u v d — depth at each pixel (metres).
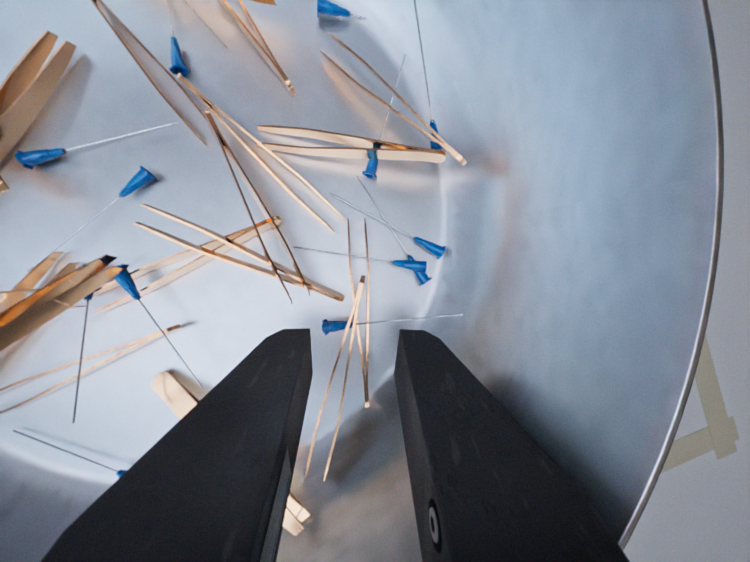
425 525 0.062
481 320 0.121
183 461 0.057
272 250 0.132
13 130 0.117
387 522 0.099
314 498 0.118
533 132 0.108
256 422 0.066
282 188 0.133
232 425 0.065
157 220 0.126
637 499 0.065
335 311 0.134
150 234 0.126
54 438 0.120
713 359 0.160
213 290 0.128
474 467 0.060
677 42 0.073
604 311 0.084
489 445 0.065
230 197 0.130
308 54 0.135
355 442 0.127
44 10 0.122
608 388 0.077
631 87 0.082
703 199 0.070
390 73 0.139
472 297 0.128
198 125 0.129
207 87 0.129
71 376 0.121
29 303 0.104
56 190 0.122
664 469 0.156
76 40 0.124
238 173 0.121
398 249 0.138
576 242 0.095
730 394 0.161
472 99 0.126
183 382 0.126
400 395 0.098
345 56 0.137
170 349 0.126
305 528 0.110
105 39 0.125
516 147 0.115
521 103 0.110
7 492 0.112
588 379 0.082
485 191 0.129
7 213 0.120
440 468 0.059
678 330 0.070
